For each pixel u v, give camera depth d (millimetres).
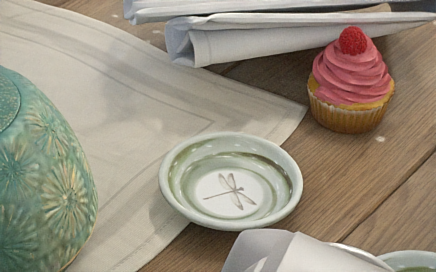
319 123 760
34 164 567
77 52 833
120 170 714
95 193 630
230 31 754
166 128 753
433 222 678
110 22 873
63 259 590
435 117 772
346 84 730
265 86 801
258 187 689
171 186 674
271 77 811
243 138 708
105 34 855
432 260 620
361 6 848
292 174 684
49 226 575
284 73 816
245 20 720
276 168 697
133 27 867
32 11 882
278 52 763
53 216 578
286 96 790
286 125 758
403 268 621
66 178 588
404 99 790
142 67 817
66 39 848
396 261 619
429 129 760
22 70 811
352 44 720
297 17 729
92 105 775
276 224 673
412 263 621
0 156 552
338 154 734
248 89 794
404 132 756
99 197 690
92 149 732
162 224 669
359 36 720
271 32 756
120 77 805
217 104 779
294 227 671
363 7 855
